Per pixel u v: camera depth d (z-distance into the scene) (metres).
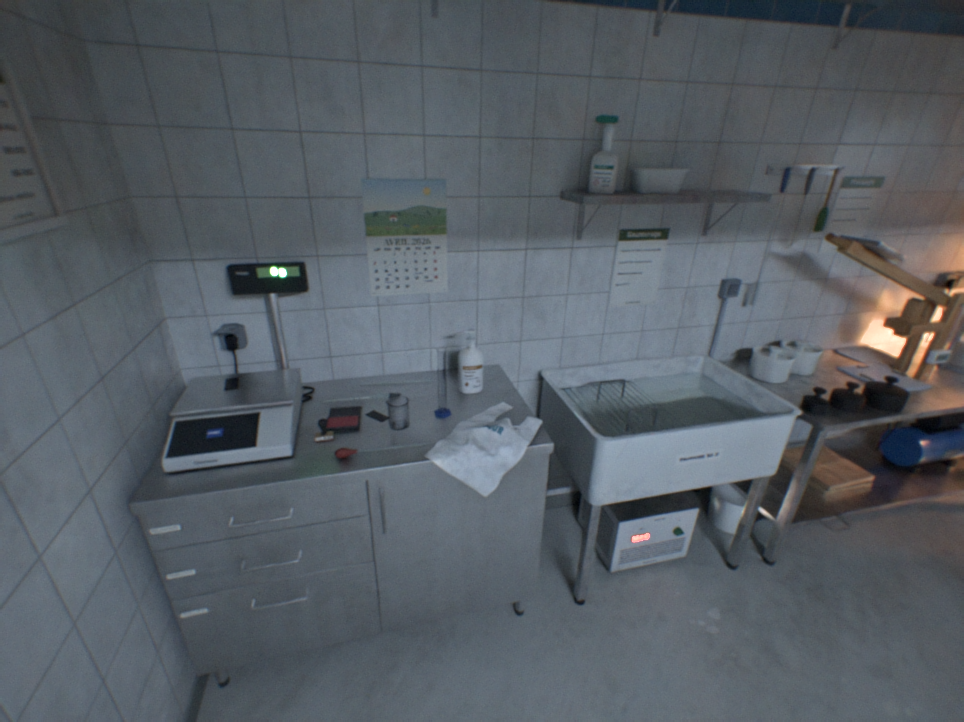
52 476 0.992
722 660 1.779
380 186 1.616
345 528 1.450
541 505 1.628
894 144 2.090
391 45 1.461
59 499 1.007
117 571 1.197
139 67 1.334
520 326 1.991
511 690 1.663
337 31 1.413
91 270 1.203
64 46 1.192
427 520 1.523
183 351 1.683
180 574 1.363
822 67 1.854
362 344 1.844
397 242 1.710
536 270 1.902
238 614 1.483
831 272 2.308
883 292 2.455
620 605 1.978
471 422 1.564
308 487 1.330
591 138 1.737
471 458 1.430
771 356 2.161
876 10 1.683
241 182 1.511
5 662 0.839
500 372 1.961
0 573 0.842
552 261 1.903
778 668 1.759
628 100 1.714
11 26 1.009
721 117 1.833
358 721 1.567
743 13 1.691
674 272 2.076
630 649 1.807
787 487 2.352
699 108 1.795
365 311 1.791
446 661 1.750
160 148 1.422
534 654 1.780
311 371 1.837
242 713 1.585
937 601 2.043
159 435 1.491
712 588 2.066
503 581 1.743
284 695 1.636
